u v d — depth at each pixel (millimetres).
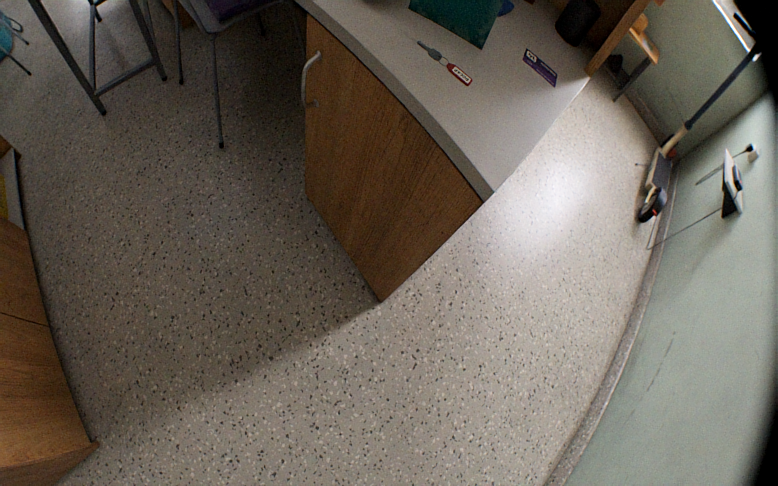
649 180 1220
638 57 1366
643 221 1199
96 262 1108
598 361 1046
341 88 576
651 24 1149
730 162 683
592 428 891
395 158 553
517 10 532
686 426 491
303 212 1190
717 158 915
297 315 1082
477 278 1138
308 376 1025
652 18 1120
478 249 1173
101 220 1159
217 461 933
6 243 874
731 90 787
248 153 1258
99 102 1243
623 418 779
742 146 699
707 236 796
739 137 742
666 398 634
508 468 934
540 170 1307
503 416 991
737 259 554
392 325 1081
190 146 1264
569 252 1188
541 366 1043
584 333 1082
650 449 579
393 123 503
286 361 1037
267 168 1239
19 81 1431
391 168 582
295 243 1154
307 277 1120
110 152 1254
